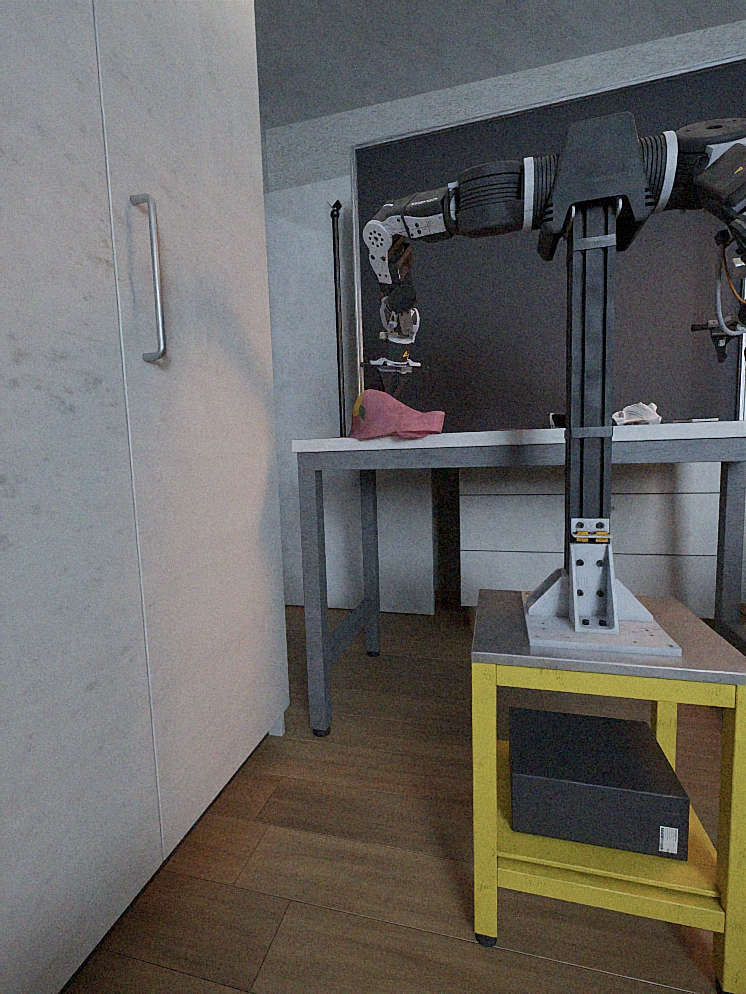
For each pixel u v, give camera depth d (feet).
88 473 2.075
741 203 1.891
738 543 4.451
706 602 5.498
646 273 4.605
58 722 1.925
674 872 2.151
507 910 2.486
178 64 2.690
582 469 2.422
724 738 2.002
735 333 2.098
